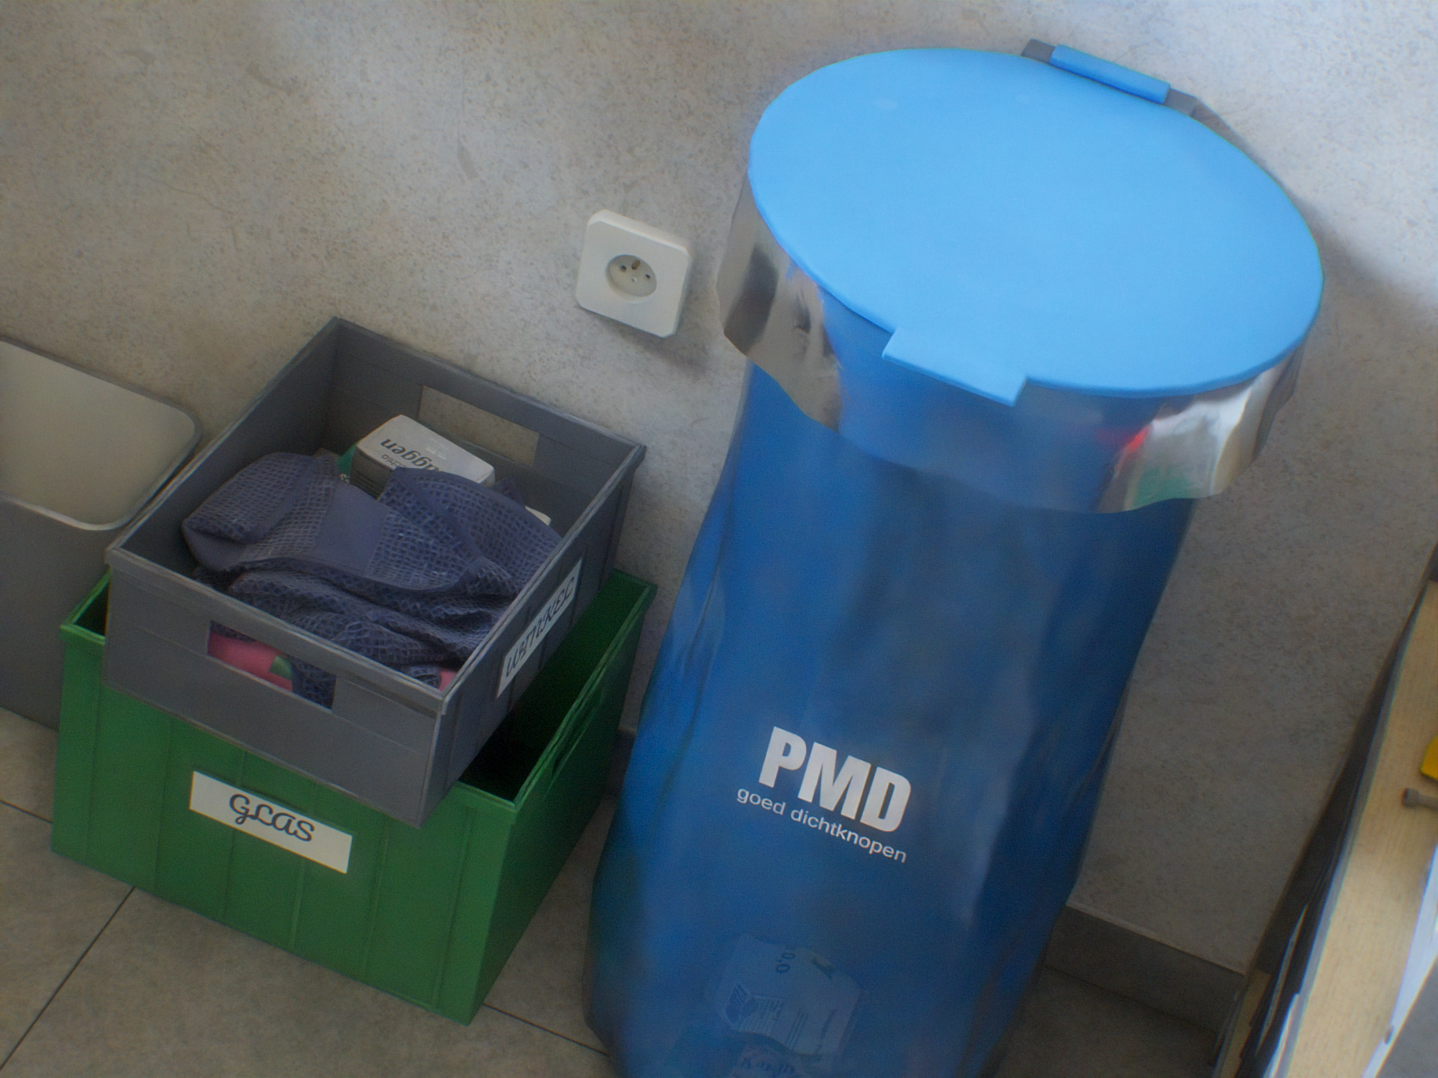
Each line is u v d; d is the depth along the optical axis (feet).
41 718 8.220
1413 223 6.715
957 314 5.883
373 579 7.237
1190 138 6.565
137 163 7.830
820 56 6.990
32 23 7.693
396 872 7.504
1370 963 6.143
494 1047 7.703
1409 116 6.576
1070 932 8.172
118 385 8.175
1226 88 6.689
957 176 6.247
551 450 7.776
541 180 7.439
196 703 7.187
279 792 7.488
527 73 7.282
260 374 8.083
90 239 8.024
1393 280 6.810
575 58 7.213
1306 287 6.208
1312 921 7.072
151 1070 7.435
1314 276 6.248
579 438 7.720
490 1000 7.819
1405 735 6.708
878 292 5.894
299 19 7.414
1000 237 6.104
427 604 7.266
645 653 8.170
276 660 7.171
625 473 7.581
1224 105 6.714
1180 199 6.350
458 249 7.639
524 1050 7.714
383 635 7.112
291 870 7.631
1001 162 6.320
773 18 6.976
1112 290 6.038
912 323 5.840
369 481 7.642
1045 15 6.740
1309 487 7.186
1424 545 7.166
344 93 7.491
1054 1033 8.100
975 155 6.322
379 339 7.803
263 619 6.933
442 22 7.281
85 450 8.334
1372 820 6.474
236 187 7.765
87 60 7.700
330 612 7.156
